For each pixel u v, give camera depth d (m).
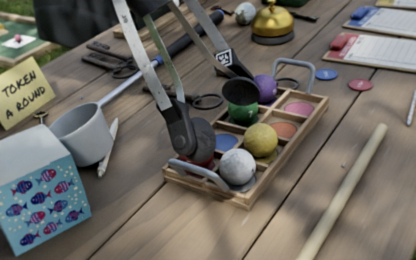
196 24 1.020
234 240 0.504
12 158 0.513
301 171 0.586
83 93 0.813
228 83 0.499
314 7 1.030
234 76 0.498
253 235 0.507
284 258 0.477
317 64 0.812
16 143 0.537
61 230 0.540
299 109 0.685
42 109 0.782
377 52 0.813
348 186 0.532
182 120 0.401
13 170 0.495
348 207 0.526
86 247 0.518
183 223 0.532
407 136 0.621
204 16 0.483
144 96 0.782
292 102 0.702
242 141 0.615
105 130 0.622
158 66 0.870
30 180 0.491
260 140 0.574
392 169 0.571
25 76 0.775
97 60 0.893
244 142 0.590
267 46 0.892
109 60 0.913
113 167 0.631
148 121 0.717
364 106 0.690
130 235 0.526
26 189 0.492
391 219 0.505
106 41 0.993
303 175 0.579
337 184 0.559
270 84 0.683
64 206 0.529
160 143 0.666
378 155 0.595
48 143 0.530
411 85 0.724
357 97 0.722
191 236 0.515
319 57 0.833
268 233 0.507
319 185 0.561
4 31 3.145
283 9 0.892
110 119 0.733
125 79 0.840
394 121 0.652
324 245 0.486
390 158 0.588
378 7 0.993
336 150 0.612
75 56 0.946
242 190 0.554
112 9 1.629
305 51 0.858
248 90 0.508
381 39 0.853
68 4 1.718
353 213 0.518
